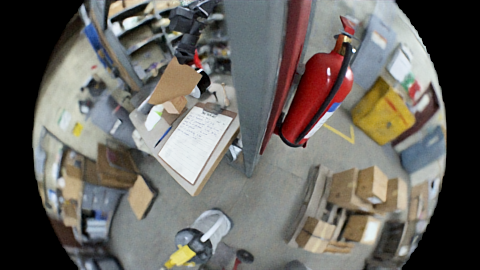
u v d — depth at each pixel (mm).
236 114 403
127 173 987
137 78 475
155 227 839
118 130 861
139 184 1003
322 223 556
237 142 400
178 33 1035
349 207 593
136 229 762
